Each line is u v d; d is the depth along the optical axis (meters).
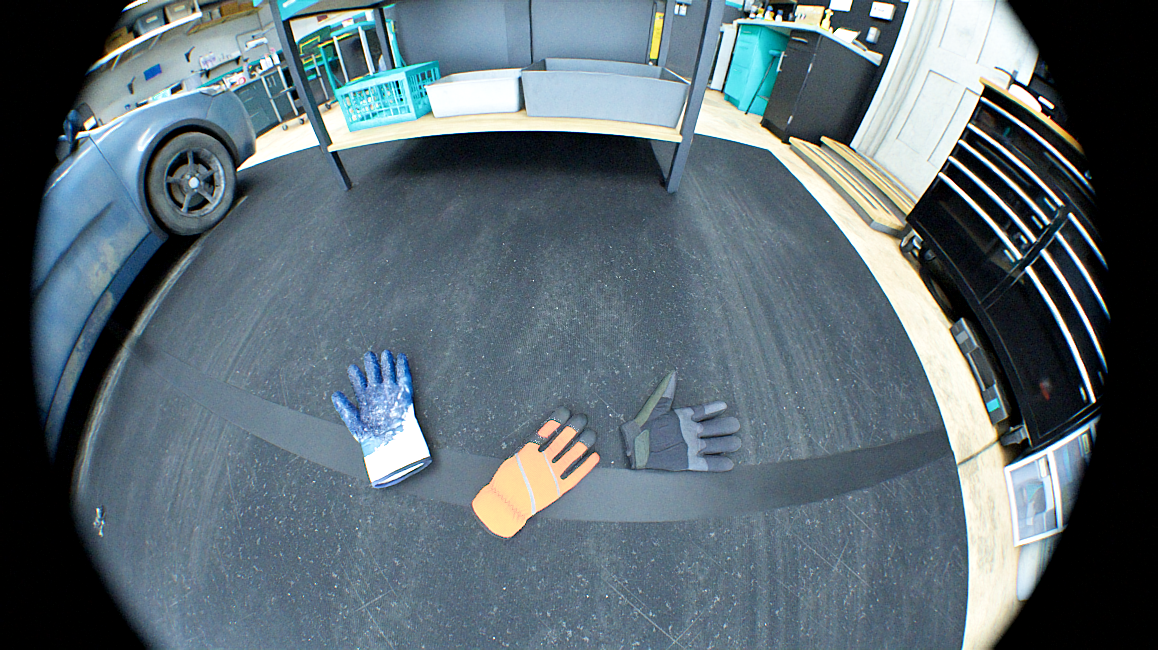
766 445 0.445
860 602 0.230
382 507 0.369
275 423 0.425
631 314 0.624
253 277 0.689
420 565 0.322
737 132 1.628
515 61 1.120
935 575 0.191
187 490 0.274
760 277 0.714
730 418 0.459
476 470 0.422
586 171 1.042
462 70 1.173
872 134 1.219
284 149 1.683
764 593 0.289
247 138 1.034
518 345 0.570
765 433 0.459
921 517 0.290
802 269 0.749
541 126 0.808
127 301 0.607
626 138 1.308
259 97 2.232
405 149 1.252
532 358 0.553
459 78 0.972
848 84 1.137
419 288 0.658
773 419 0.474
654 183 1.004
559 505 0.395
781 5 1.634
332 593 0.263
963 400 0.442
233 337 0.541
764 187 1.081
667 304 0.644
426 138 1.338
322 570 0.283
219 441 0.370
